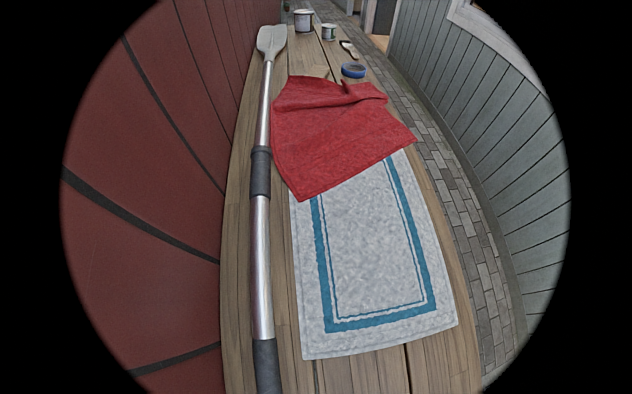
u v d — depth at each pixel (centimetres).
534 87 70.4
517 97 85.3
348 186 42.3
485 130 120.6
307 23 82.3
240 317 30.5
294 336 29.3
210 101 36.2
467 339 27.5
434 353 27.0
